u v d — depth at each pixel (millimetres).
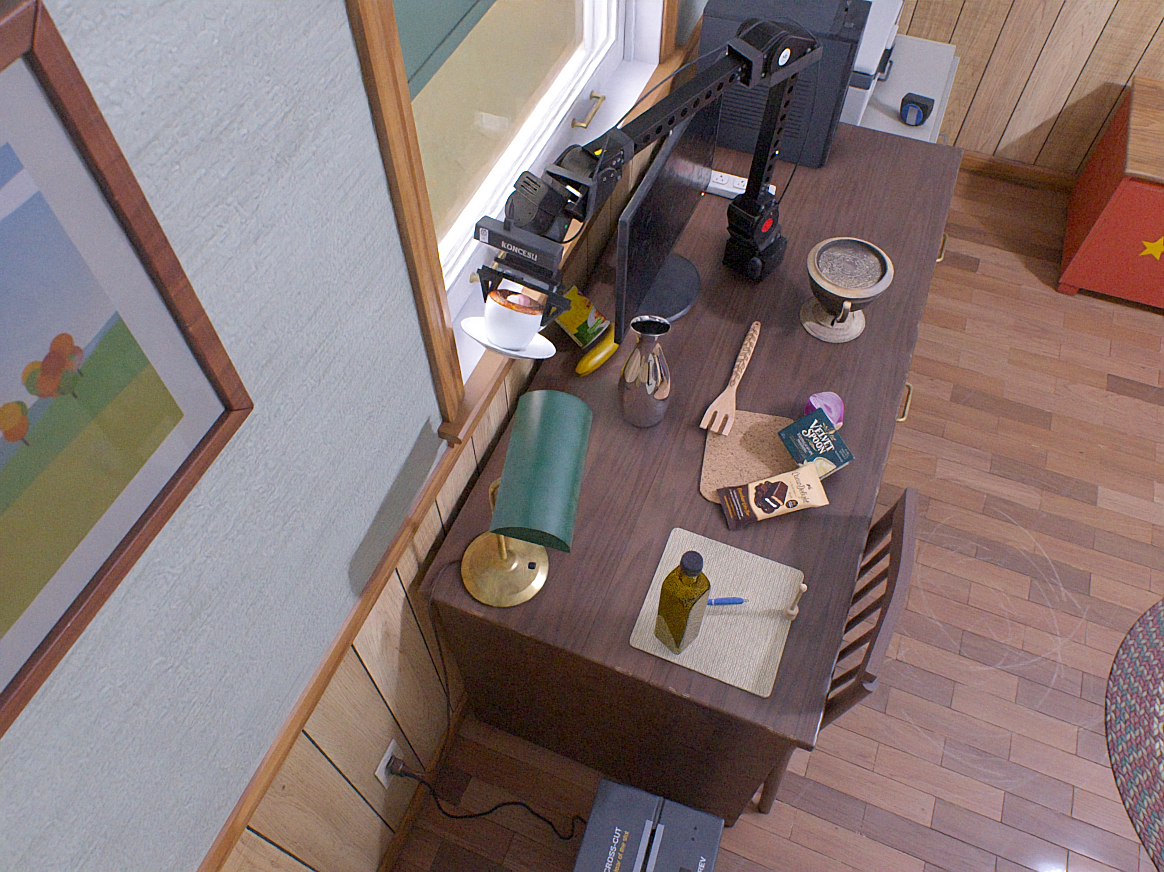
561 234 1310
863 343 1772
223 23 701
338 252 962
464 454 1549
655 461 1615
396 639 1518
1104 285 2765
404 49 1027
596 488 1583
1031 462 2492
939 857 1918
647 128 1323
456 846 1936
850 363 1743
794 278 1876
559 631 1430
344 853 1613
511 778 2016
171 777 976
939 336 2760
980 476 2467
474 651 1678
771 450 1622
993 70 2912
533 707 1821
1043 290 2867
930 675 2146
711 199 2020
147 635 855
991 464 2489
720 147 2126
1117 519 2387
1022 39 2805
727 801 1803
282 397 947
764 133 1613
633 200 1428
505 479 1188
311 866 1479
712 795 1812
